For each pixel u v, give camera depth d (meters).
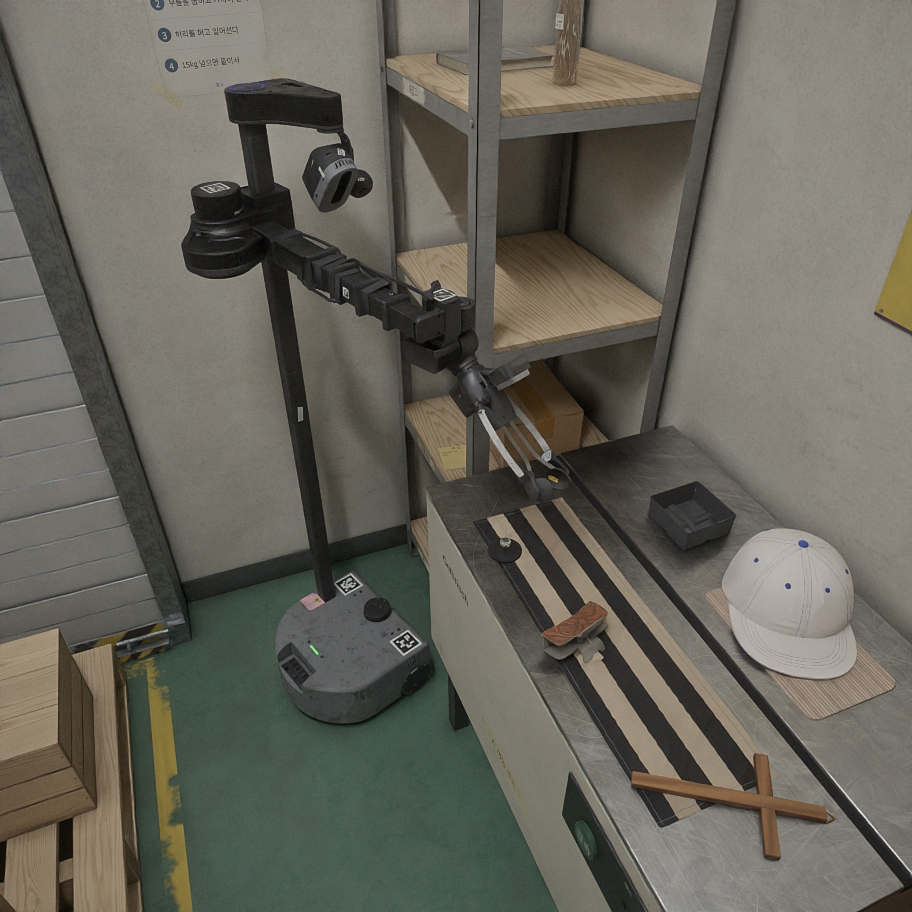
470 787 1.741
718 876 0.872
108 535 1.806
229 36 1.423
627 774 0.972
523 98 1.211
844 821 0.923
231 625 2.124
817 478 1.288
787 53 1.142
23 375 1.535
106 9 1.330
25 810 1.473
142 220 1.555
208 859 1.610
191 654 2.043
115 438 1.648
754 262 1.312
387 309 1.069
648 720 1.036
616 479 1.460
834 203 1.126
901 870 0.881
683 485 1.373
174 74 1.426
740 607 1.163
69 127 1.412
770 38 1.166
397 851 1.624
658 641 1.145
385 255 1.804
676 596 1.227
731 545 1.313
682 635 1.155
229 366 1.818
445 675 1.990
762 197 1.259
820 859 0.887
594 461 1.506
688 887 0.862
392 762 1.791
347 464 2.126
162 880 1.575
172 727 1.864
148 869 1.592
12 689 1.496
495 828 1.665
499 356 1.421
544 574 1.257
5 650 1.573
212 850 1.625
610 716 1.041
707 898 0.853
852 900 0.850
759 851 0.894
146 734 1.849
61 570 1.814
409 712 1.900
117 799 1.572
